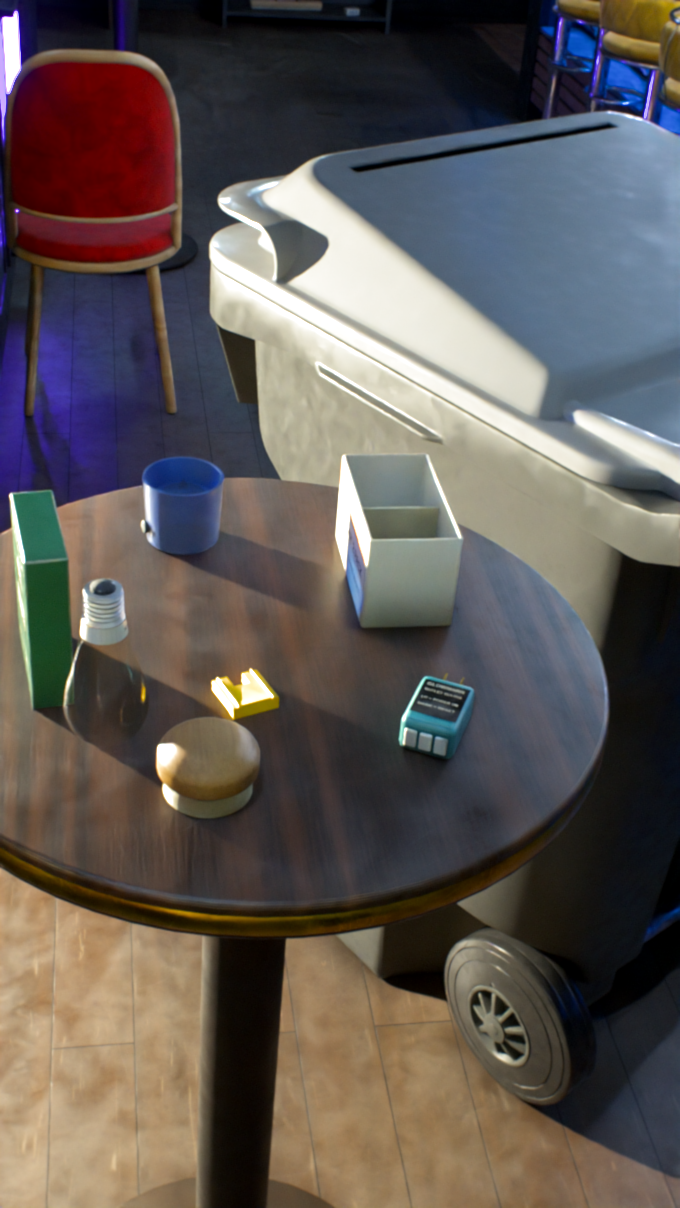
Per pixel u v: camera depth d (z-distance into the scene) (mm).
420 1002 2114
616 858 1742
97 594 894
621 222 1719
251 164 5600
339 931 870
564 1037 1835
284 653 1067
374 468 1180
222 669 1045
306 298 1613
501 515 1520
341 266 1607
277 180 1794
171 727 985
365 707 1018
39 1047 2001
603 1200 1857
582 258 1621
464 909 2061
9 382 3800
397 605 1094
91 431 3592
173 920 857
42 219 3533
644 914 1888
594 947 1849
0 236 4008
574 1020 1844
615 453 1338
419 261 1550
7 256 4110
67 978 2108
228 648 1068
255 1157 1382
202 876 866
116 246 3430
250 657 1060
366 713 1012
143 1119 1914
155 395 3792
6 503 3263
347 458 1171
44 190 3319
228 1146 1361
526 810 936
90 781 932
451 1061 2028
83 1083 1956
